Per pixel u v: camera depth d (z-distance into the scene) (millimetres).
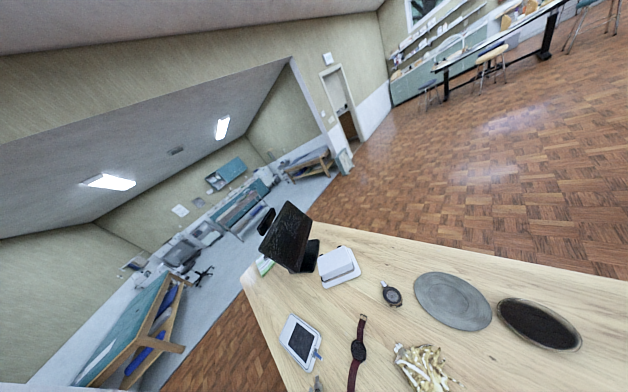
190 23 1511
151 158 2796
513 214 1042
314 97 2857
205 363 1529
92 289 2363
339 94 6650
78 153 1626
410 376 334
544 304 328
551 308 320
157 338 1872
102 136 1633
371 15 4201
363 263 646
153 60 1419
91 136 1544
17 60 1000
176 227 4740
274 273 933
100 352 1627
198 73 1652
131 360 1920
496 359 310
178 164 4095
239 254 3154
